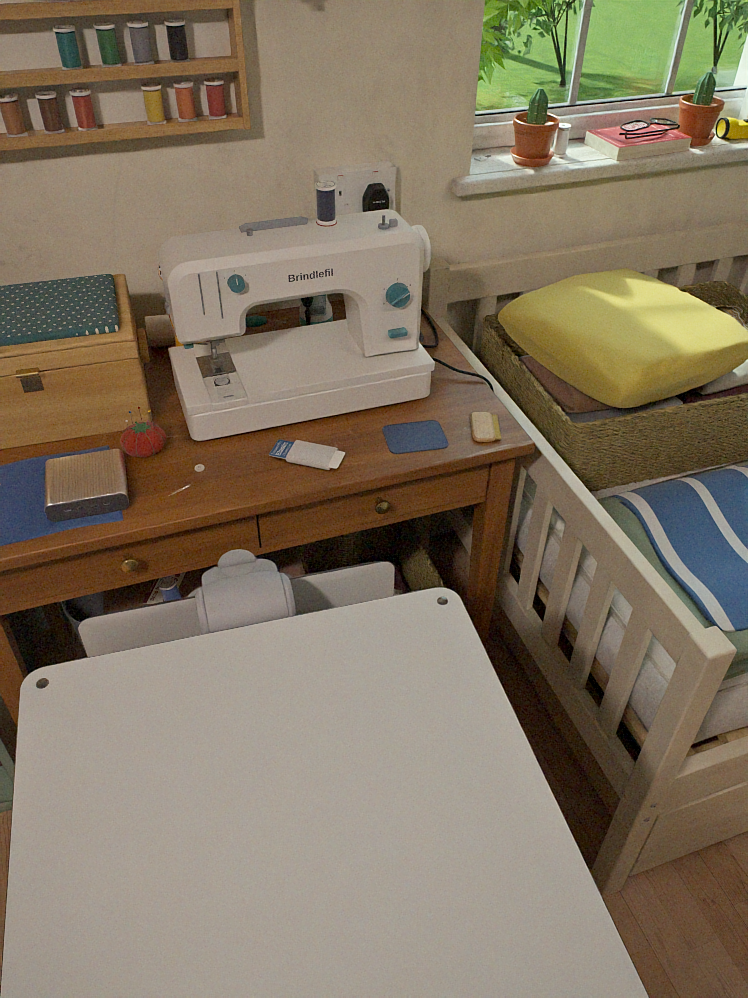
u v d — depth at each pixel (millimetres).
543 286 1727
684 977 1373
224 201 1438
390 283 1228
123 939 589
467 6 1371
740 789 1369
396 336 1273
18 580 1125
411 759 702
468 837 650
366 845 644
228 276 1133
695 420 1478
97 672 766
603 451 1452
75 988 565
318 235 1183
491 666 777
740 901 1469
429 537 2099
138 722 726
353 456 1238
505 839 649
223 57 1279
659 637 1121
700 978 1372
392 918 603
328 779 686
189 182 1397
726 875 1503
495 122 1655
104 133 1255
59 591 1162
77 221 1376
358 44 1350
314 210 1505
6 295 1245
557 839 650
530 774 692
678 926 1435
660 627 1113
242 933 593
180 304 1136
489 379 1496
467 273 1641
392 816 662
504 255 1708
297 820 659
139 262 1455
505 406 1432
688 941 1416
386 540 2059
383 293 1235
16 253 1375
